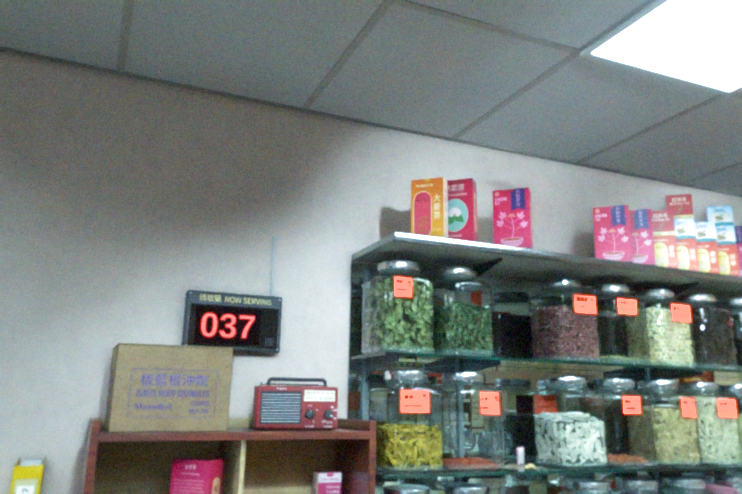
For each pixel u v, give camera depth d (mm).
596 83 2121
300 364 2153
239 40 1900
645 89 2158
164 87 2161
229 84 2165
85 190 1994
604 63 1997
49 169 1966
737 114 2335
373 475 1877
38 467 1563
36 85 2001
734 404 2534
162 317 2008
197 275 2077
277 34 1865
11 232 1890
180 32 1866
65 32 1880
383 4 1712
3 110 1949
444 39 1877
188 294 2010
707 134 2507
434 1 1701
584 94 2196
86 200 1989
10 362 1823
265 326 2086
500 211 2273
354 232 2333
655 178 2986
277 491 2031
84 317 1920
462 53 1950
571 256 2248
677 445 2385
